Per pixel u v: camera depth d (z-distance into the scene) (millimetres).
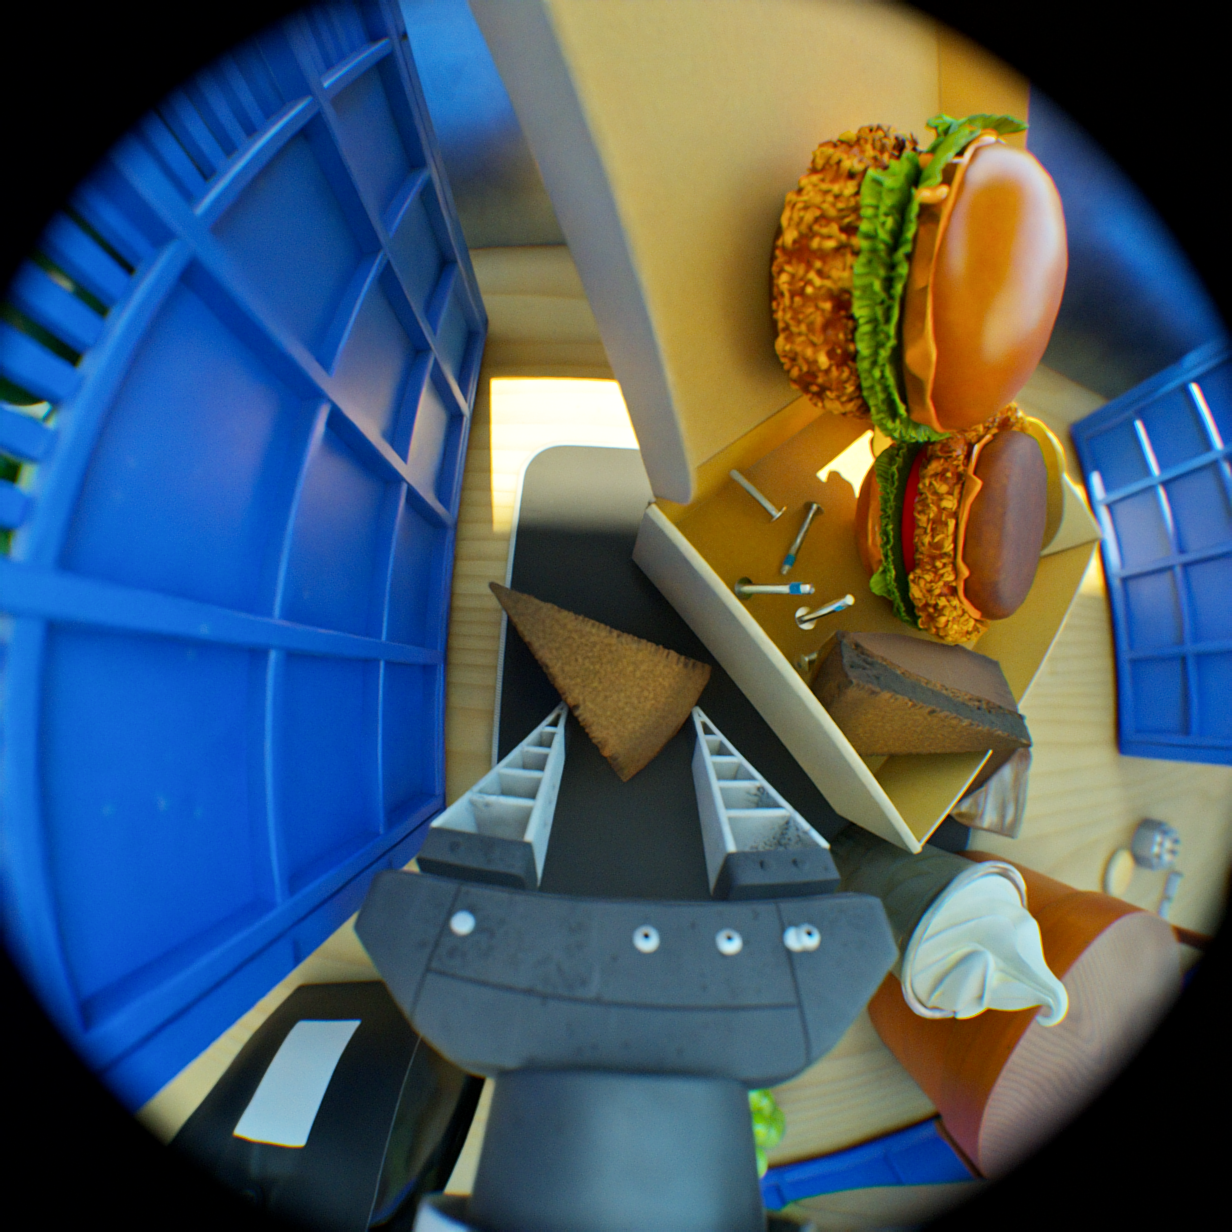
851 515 227
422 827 161
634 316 69
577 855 194
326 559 115
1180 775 204
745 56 57
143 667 52
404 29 63
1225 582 125
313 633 97
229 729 74
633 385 98
